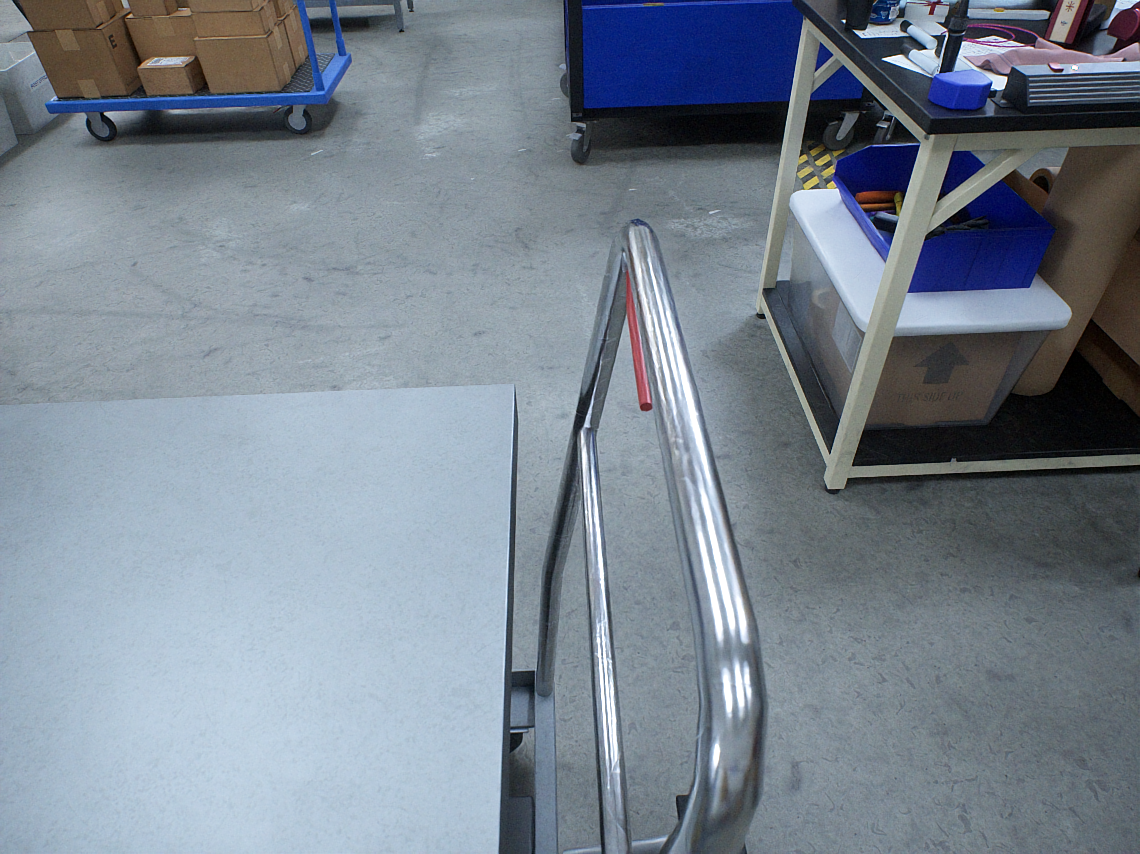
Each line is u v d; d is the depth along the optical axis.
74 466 0.749
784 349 1.974
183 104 3.251
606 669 0.560
